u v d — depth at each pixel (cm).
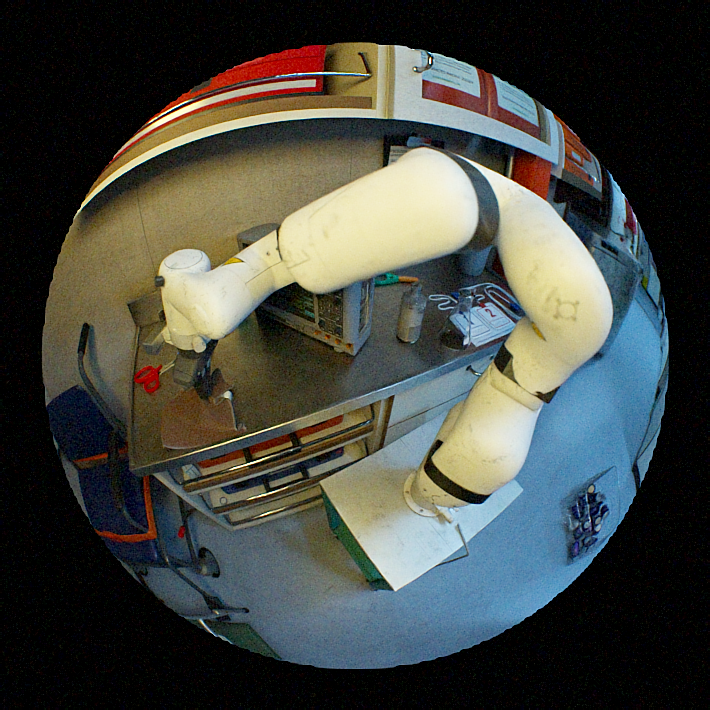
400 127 69.7
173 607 62.8
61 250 37.7
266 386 62.7
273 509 107.1
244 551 100.5
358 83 35.8
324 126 62.4
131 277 65.5
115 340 74.1
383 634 75.1
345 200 20.7
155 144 25.5
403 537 55.3
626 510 86.4
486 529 109.0
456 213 17.9
